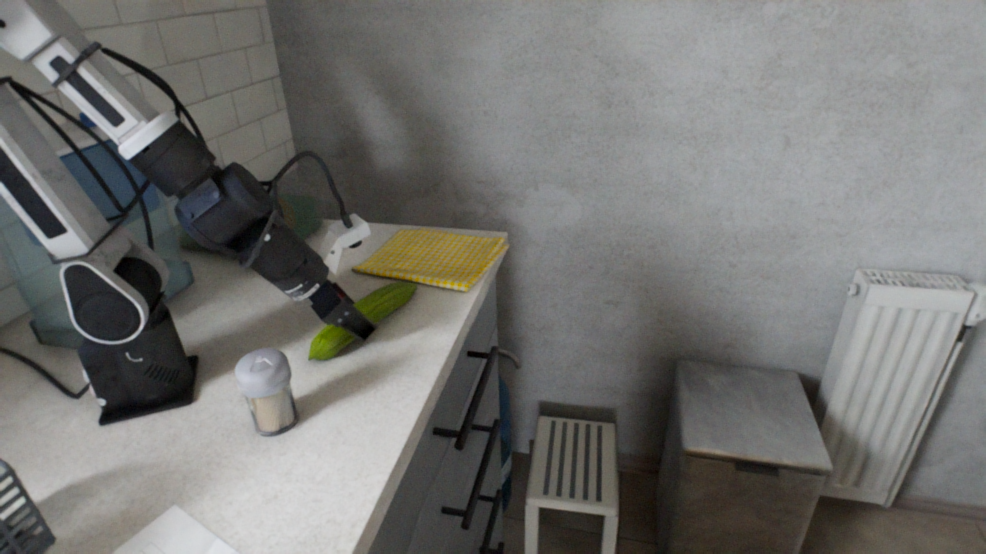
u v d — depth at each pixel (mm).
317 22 1234
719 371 1299
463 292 788
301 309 762
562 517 1490
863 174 1118
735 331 1344
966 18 963
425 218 1399
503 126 1245
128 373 572
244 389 524
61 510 482
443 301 769
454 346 687
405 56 1224
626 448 1592
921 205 1119
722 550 1207
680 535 1215
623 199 1258
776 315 1301
